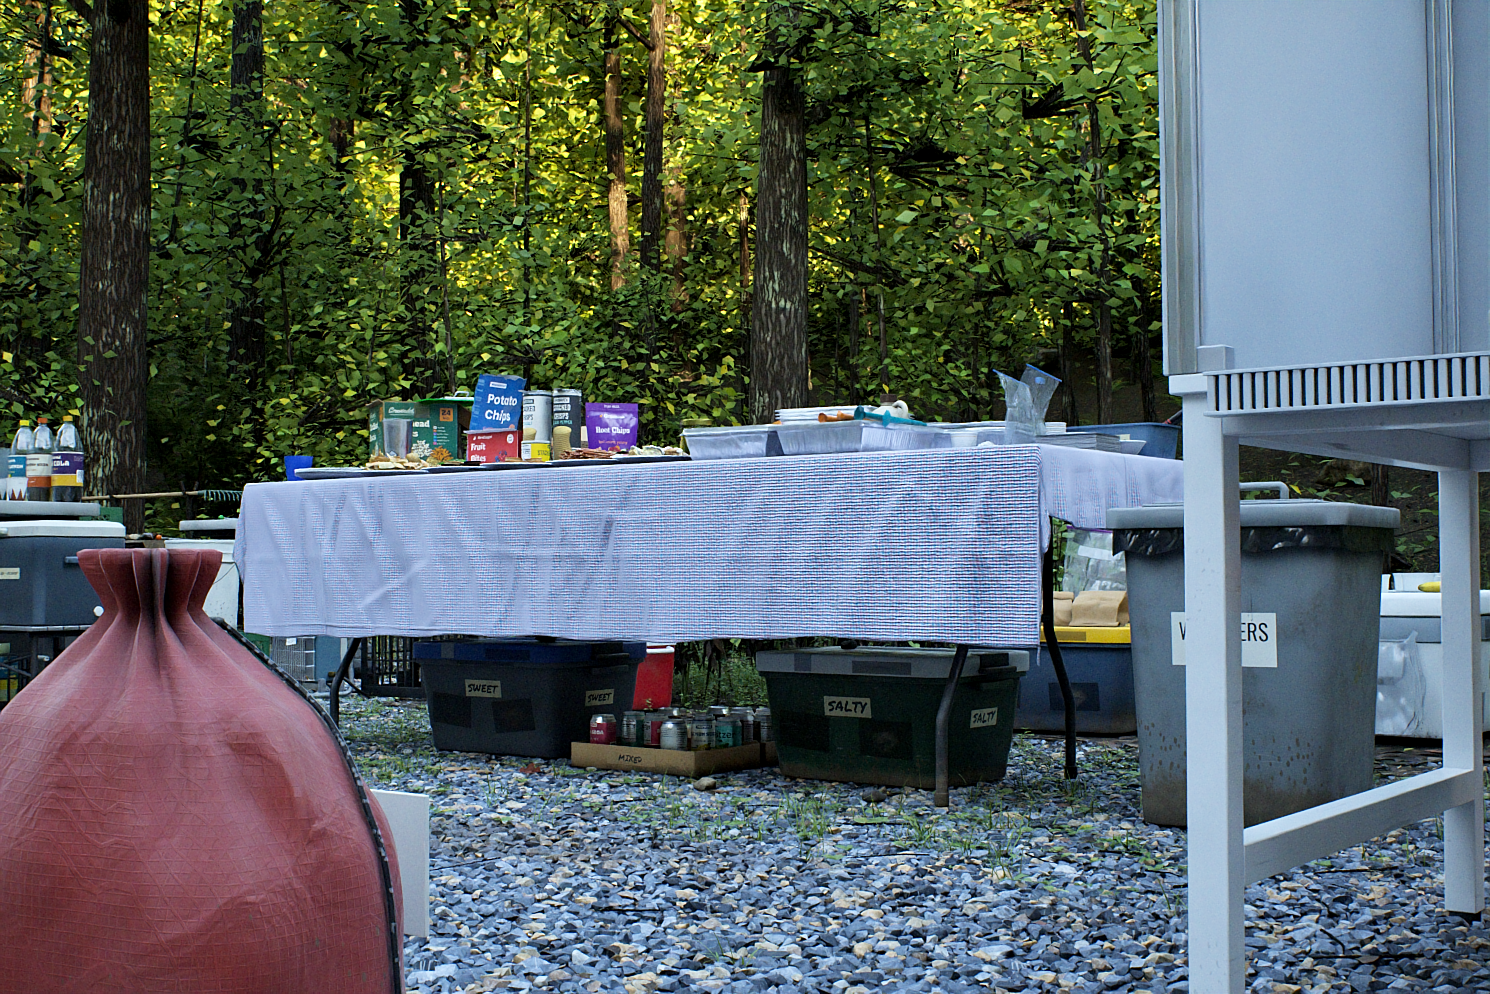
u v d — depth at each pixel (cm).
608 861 299.7
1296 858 192.5
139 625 104.9
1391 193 240.8
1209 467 180.0
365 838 104.4
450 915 257.2
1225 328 194.0
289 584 481.3
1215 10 194.3
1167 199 182.4
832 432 381.1
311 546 477.1
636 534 408.5
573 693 468.8
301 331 1758.9
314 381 1469.0
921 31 1373.1
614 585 413.7
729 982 214.3
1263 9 205.6
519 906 262.6
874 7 1289.6
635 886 279.6
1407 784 230.0
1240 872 180.2
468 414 535.1
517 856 309.5
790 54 1359.9
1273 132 206.9
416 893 125.7
